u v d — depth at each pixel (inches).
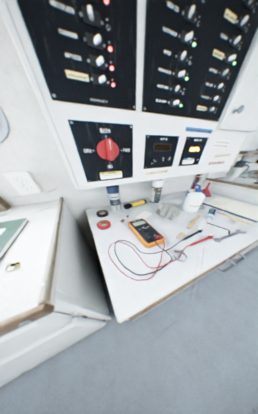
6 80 11.47
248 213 21.94
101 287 28.22
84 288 14.14
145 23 9.14
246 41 12.65
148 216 22.29
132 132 13.79
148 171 18.83
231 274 36.01
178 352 22.26
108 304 29.46
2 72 11.11
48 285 7.09
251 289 32.06
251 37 12.60
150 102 12.59
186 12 9.51
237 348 22.58
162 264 12.84
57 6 7.25
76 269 13.74
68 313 10.34
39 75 8.74
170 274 11.79
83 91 10.03
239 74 14.80
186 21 9.87
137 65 10.55
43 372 20.48
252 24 11.91
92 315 15.35
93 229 18.89
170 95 12.96
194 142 18.60
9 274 8.31
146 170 18.53
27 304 6.64
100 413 17.18
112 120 12.42
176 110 14.26
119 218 21.88
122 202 28.86
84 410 17.40
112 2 7.93
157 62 10.79
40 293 6.61
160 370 20.46
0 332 5.44
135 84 11.14
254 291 31.60
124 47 9.41
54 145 16.24
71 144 12.29
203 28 10.60
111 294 10.25
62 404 17.84
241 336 24.02
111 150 13.01
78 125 11.34
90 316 15.22
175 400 17.98
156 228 18.85
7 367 10.95
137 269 12.35
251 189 27.33
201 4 9.63
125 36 9.07
